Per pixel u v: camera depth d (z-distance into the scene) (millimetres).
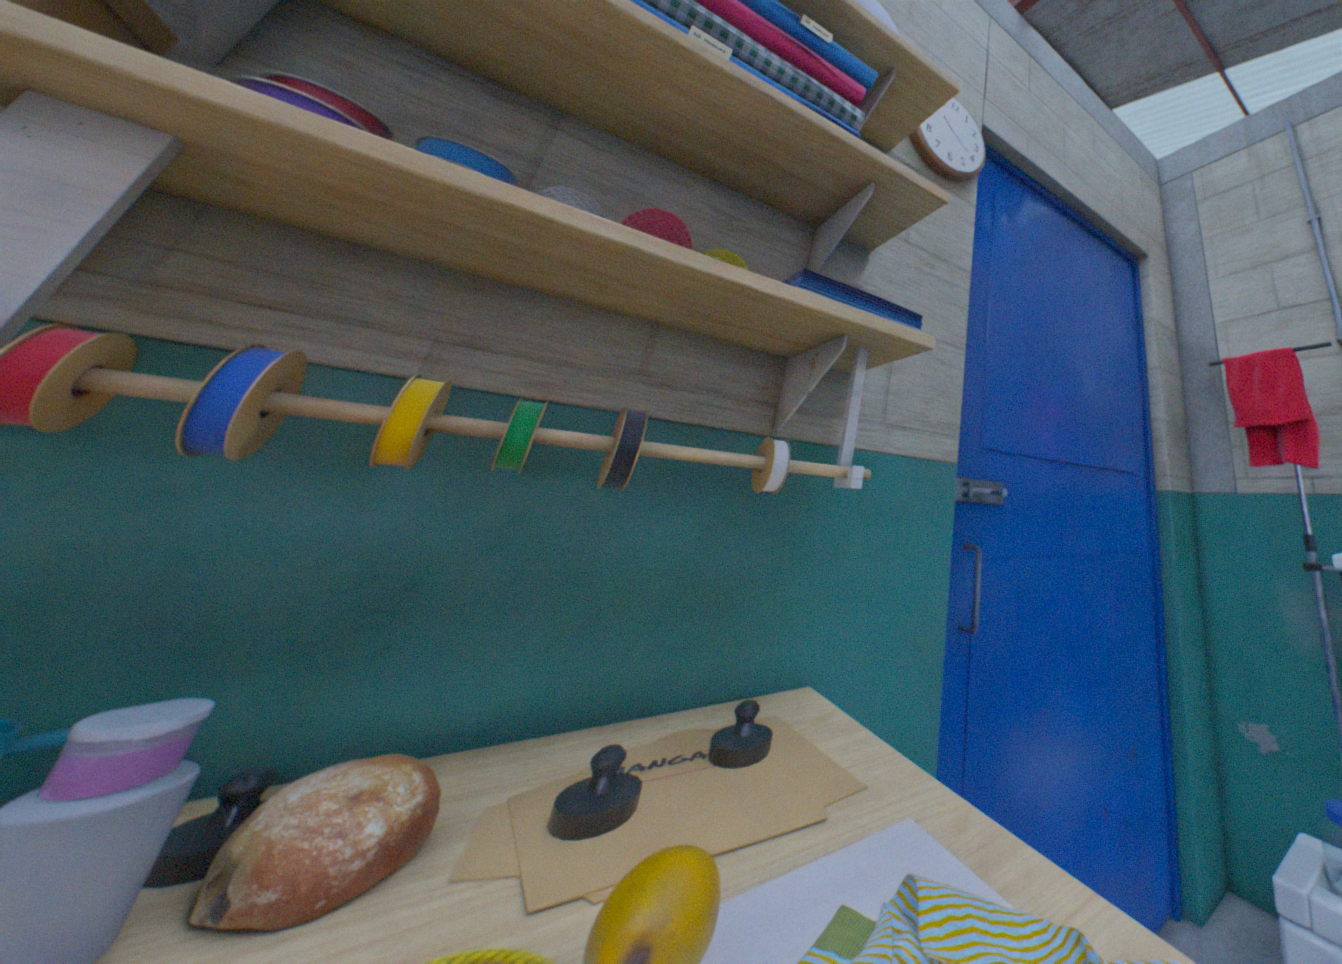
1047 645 1112
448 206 388
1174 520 1581
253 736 361
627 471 432
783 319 603
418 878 286
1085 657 1196
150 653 339
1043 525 1209
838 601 737
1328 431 1480
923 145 1096
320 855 257
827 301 579
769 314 589
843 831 369
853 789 423
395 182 358
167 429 367
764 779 424
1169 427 1718
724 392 695
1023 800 955
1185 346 1930
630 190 667
